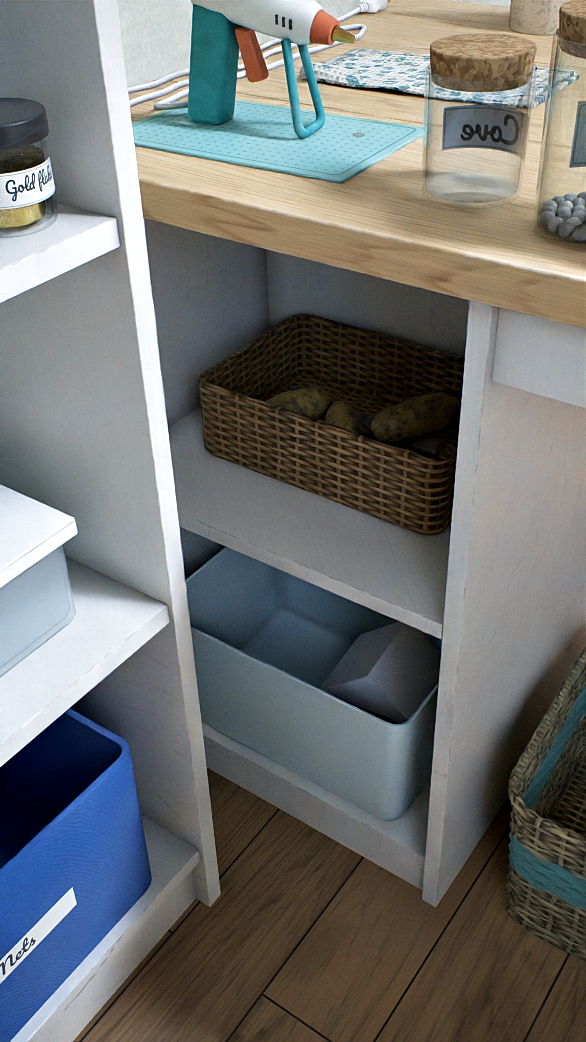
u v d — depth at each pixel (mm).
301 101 976
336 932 1121
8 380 858
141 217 699
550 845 1006
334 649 1380
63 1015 974
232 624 1357
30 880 874
